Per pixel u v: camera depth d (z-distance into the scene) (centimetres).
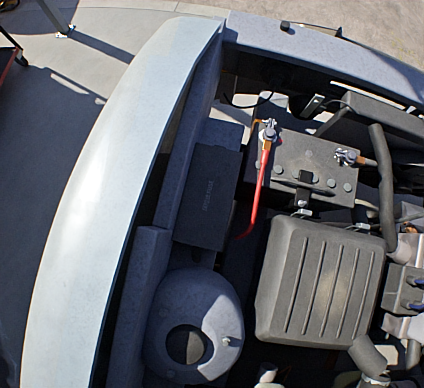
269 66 53.6
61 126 123.7
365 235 41.9
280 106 77.1
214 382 65.1
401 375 77.7
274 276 40.6
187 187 45.1
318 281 39.7
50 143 122.3
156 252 33.1
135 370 33.9
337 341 38.2
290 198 52.5
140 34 132.1
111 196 29.5
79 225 28.4
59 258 27.3
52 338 24.5
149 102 34.0
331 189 46.5
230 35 47.1
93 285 26.5
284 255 40.5
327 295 39.4
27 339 25.4
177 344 33.6
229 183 45.2
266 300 40.3
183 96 76.5
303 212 44.3
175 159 40.4
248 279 69.7
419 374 39.6
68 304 25.7
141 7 135.1
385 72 46.7
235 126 54.2
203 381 36.1
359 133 59.5
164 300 37.5
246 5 136.0
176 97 34.5
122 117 33.1
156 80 35.4
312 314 38.9
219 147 46.2
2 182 119.1
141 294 30.0
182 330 34.2
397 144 58.1
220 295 38.6
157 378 46.4
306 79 56.8
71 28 132.6
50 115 124.6
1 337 106.4
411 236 49.0
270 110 76.8
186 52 37.8
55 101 125.8
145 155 31.4
